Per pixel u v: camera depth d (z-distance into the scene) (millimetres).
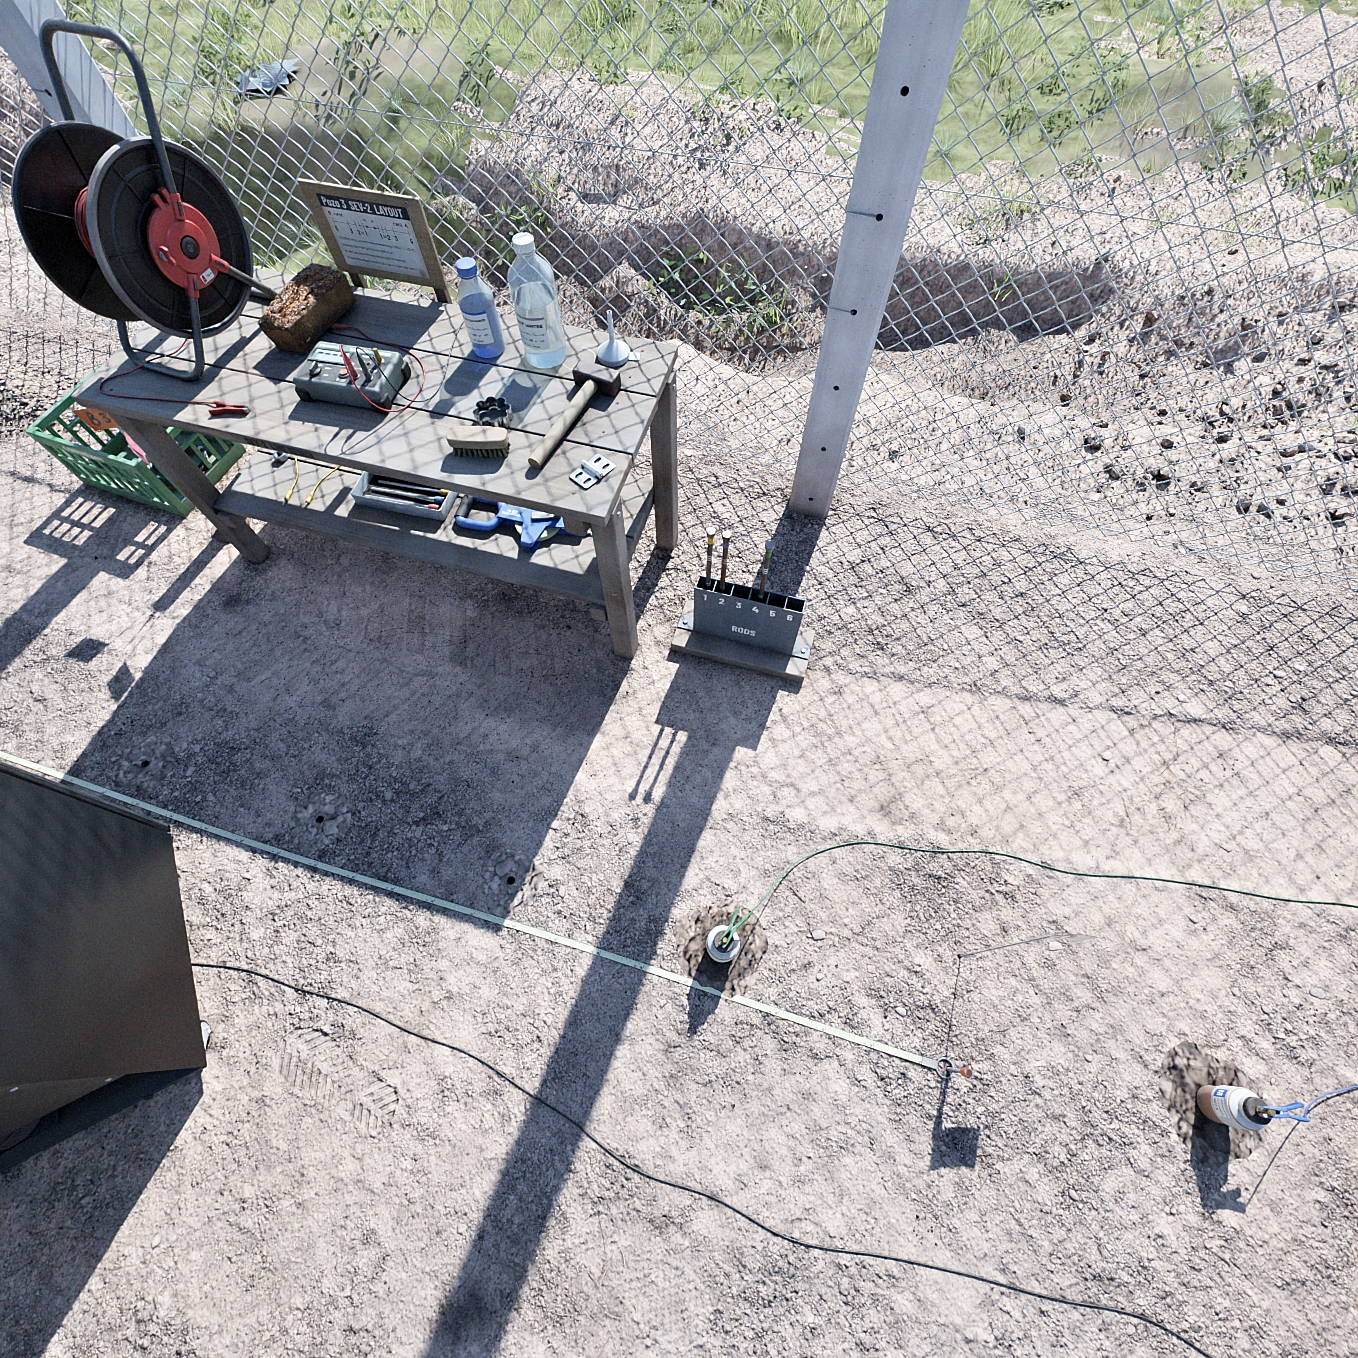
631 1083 1352
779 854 1559
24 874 1121
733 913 1497
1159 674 1761
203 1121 1332
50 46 1170
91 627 1879
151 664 1820
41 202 1215
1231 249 2506
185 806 1634
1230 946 1453
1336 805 1593
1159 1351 1156
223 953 1477
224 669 1810
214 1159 1303
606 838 1582
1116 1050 1366
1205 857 1541
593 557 1656
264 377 1440
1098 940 1463
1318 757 1649
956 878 1528
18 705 1769
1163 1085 1335
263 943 1485
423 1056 1379
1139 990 1416
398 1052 1383
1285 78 1055
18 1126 1099
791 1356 1160
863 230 1304
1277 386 2341
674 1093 1343
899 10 1024
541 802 1625
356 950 1476
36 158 1190
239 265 1432
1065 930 1473
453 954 1469
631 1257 1225
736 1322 1182
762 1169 1283
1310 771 1633
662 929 1487
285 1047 1390
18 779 1196
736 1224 1245
